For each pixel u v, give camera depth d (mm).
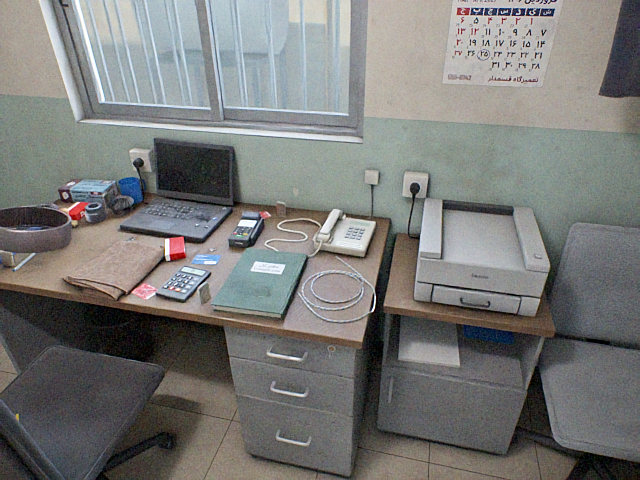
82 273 1396
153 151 1830
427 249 1310
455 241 1392
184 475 1648
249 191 1822
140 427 1820
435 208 1524
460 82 1421
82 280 1367
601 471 1536
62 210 1656
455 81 1423
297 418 1465
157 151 1794
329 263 1478
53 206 1738
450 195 1627
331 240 1518
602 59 1300
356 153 1628
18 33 1697
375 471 1655
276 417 1489
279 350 1313
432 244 1333
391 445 1742
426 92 1462
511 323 1314
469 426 1600
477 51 1364
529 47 1326
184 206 1783
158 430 1807
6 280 1415
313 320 1246
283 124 1737
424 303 1394
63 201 1873
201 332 2281
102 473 1543
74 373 1466
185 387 1988
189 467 1674
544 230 1612
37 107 1852
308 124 1734
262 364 1364
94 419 1325
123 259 1453
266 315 1257
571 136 1427
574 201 1532
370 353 1794
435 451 1719
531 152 1481
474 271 1301
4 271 1457
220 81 1722
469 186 1592
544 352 1543
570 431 1282
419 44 1392
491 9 1299
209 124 1777
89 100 1856
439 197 1641
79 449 1242
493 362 1559
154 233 1634
